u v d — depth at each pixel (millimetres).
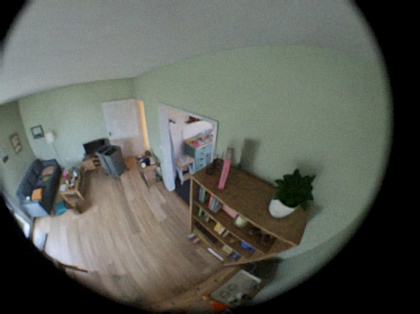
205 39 502
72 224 781
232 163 797
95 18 187
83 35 251
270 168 556
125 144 3255
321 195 264
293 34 252
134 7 200
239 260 453
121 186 2217
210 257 845
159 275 487
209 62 787
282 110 470
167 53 783
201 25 351
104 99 2669
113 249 733
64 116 1960
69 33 189
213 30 389
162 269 606
